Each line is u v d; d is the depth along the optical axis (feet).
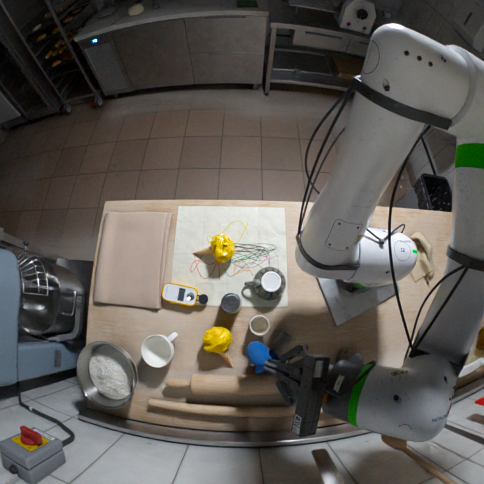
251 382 1.887
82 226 5.389
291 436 1.771
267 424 1.908
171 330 2.172
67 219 5.439
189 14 4.129
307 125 6.444
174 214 2.533
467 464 0.723
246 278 2.341
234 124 6.381
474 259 0.771
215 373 2.060
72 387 2.434
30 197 5.638
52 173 5.886
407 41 0.538
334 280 2.322
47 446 0.859
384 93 0.706
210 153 6.058
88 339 2.096
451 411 1.578
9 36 3.049
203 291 2.293
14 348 1.577
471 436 0.835
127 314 2.200
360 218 1.210
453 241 0.914
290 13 4.638
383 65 0.645
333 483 0.926
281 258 2.408
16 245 2.887
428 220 2.588
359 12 3.801
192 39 4.882
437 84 0.583
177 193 5.690
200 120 6.418
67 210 5.518
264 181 5.829
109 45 4.675
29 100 5.881
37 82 4.912
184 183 5.776
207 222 2.508
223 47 5.171
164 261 2.343
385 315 2.239
